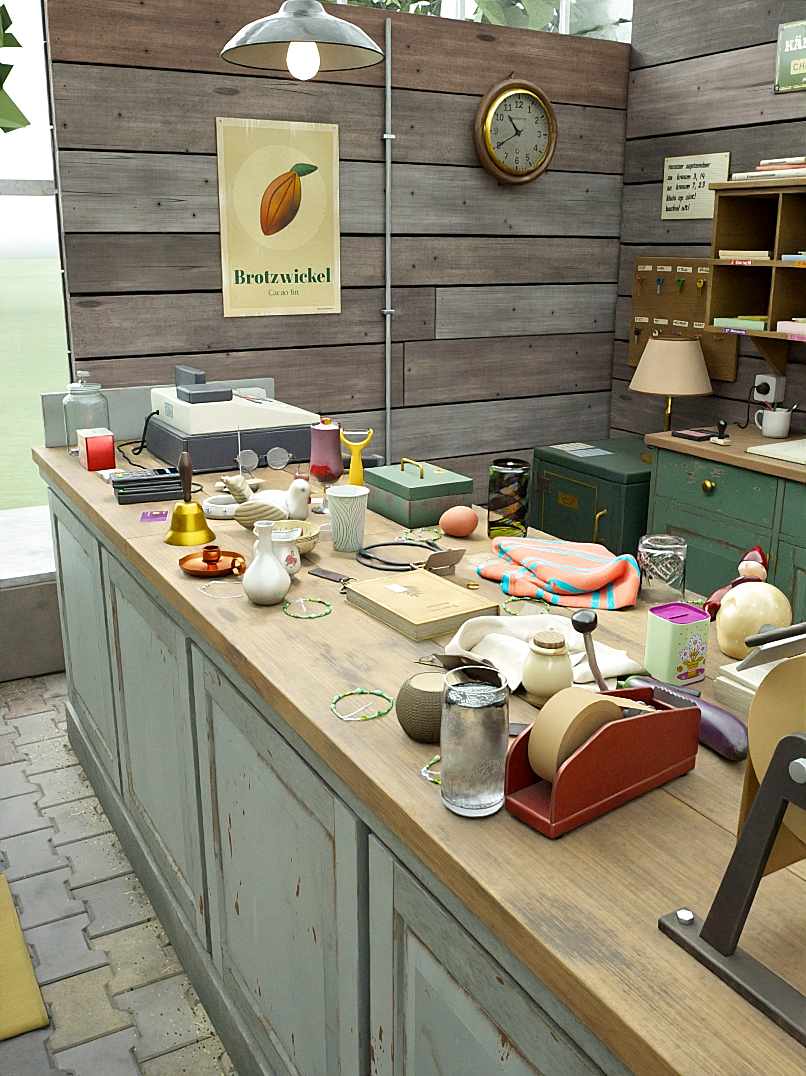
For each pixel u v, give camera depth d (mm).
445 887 960
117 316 2874
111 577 2141
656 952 784
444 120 3230
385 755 1092
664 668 1265
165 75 2770
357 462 2163
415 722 1101
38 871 2387
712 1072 665
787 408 3235
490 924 867
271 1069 1647
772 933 804
